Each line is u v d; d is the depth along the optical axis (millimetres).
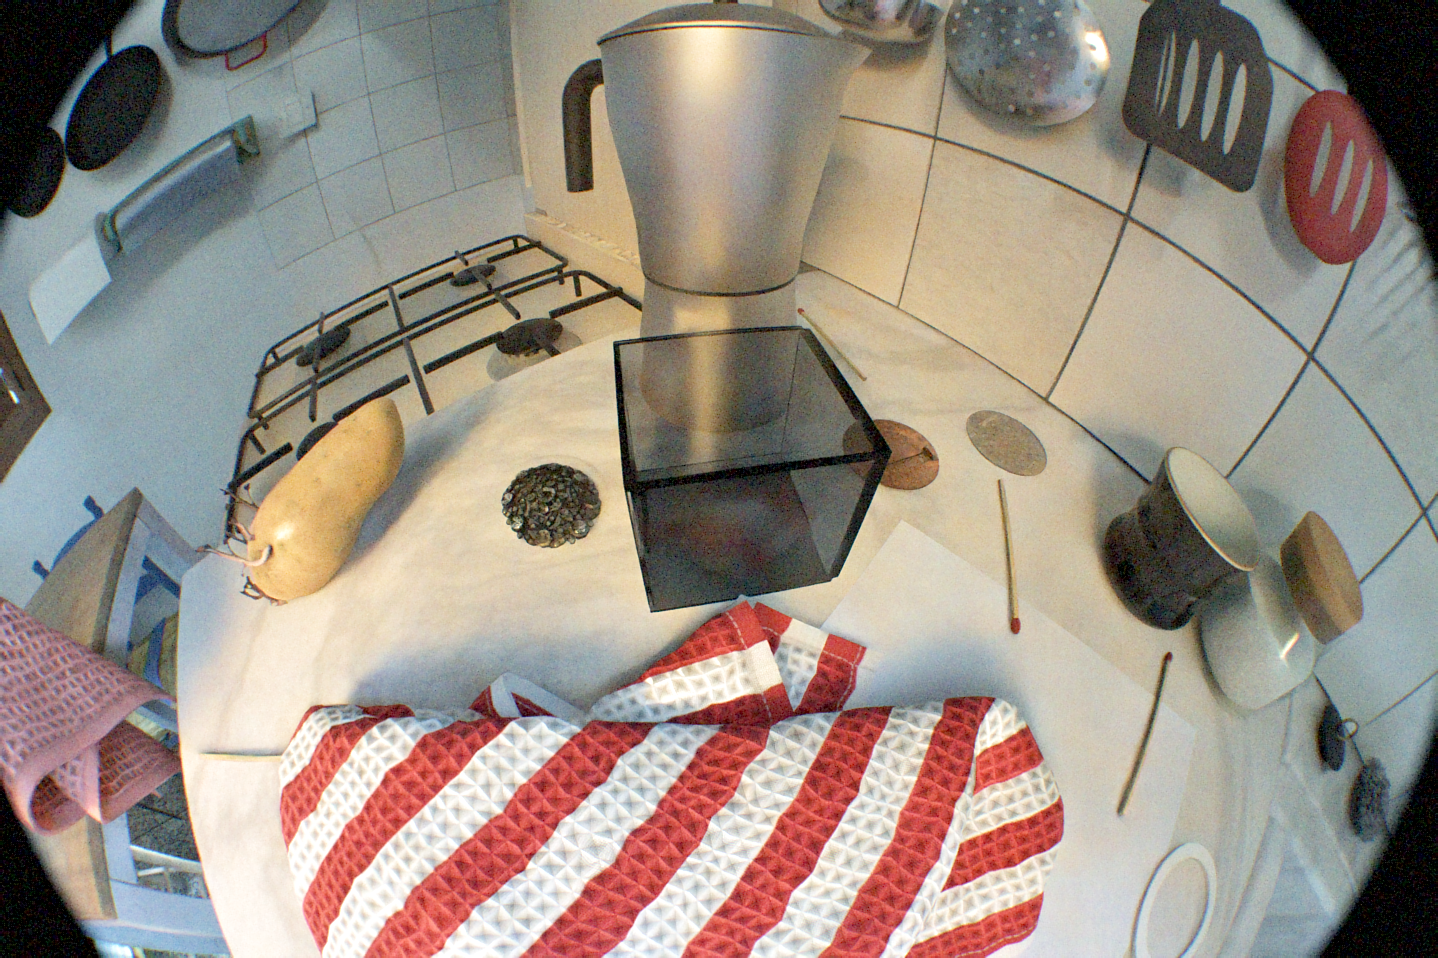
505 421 256
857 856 99
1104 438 252
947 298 312
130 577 202
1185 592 136
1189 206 125
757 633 158
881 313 351
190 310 504
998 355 300
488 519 209
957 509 217
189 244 422
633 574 192
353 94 493
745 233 170
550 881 87
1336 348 71
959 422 262
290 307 705
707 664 151
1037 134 180
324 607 171
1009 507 218
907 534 205
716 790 116
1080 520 212
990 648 166
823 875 97
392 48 470
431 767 101
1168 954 54
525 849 92
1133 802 111
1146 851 94
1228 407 158
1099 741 133
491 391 275
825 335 314
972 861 107
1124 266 184
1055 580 188
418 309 563
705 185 150
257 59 275
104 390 377
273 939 64
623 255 506
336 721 110
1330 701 92
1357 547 78
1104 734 134
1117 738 132
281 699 138
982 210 247
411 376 444
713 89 117
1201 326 156
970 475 232
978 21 133
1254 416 142
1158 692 140
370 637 165
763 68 110
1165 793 108
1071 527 209
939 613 178
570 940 75
